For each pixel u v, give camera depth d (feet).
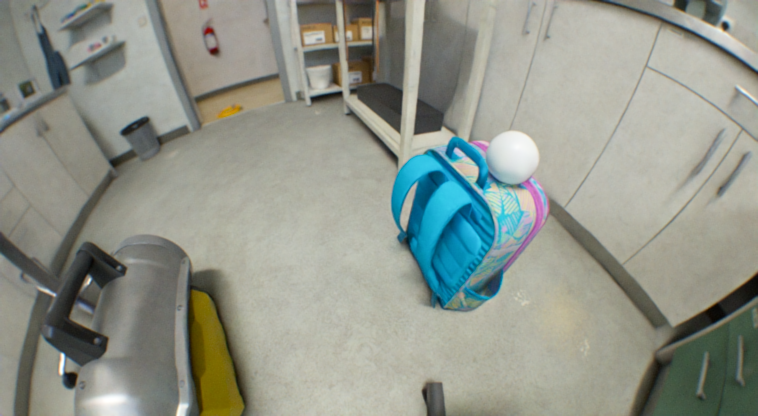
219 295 1.966
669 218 1.106
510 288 2.018
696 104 0.606
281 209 2.871
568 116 1.920
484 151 1.433
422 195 1.700
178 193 3.207
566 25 1.429
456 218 1.335
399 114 3.113
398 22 3.974
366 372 1.545
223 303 1.908
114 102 3.408
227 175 3.507
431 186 1.550
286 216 2.778
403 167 1.416
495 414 1.222
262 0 6.586
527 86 2.257
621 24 0.925
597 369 1.268
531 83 2.186
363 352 1.664
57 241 1.751
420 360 1.604
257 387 1.395
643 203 1.363
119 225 2.638
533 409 1.185
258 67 8.761
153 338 0.794
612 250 1.803
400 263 2.288
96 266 0.772
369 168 3.505
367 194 3.060
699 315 1.134
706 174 0.676
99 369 0.445
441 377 1.492
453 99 3.616
